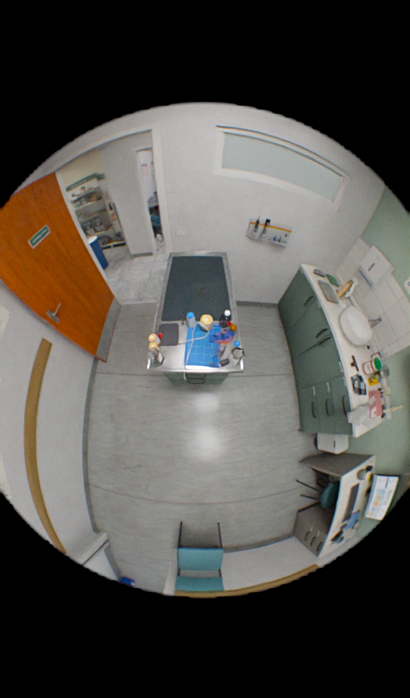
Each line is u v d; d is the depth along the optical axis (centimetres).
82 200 164.4
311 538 51.6
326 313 109.2
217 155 52.5
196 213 99.4
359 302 108.0
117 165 93.8
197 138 37.5
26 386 67.1
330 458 108.6
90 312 139.2
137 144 68.6
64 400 110.8
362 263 84.7
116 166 94.9
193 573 40.1
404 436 38.8
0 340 43.4
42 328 86.3
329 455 117.4
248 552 69.5
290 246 121.6
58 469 76.7
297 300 156.5
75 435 116.5
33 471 46.7
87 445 131.5
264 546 74.4
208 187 77.5
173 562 55.4
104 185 163.4
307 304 138.5
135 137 55.1
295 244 118.1
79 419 128.8
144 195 156.4
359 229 74.5
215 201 88.9
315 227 94.5
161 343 93.6
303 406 142.3
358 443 93.5
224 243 127.9
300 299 150.4
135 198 156.4
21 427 53.1
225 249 134.3
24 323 66.0
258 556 58.9
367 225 64.3
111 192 135.0
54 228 62.4
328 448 115.4
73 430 115.4
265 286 179.8
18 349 61.2
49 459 71.2
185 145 42.9
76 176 111.6
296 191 69.6
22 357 65.2
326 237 100.3
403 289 49.3
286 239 111.6
